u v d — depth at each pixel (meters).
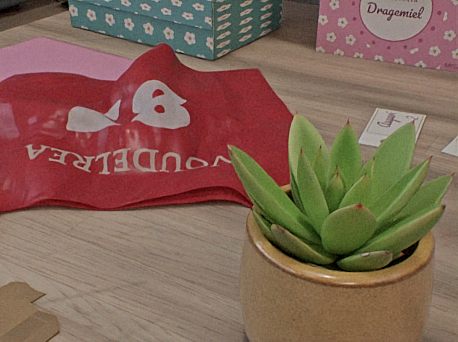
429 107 0.626
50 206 0.467
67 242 0.429
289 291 0.282
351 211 0.262
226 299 0.380
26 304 0.374
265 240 0.295
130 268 0.405
